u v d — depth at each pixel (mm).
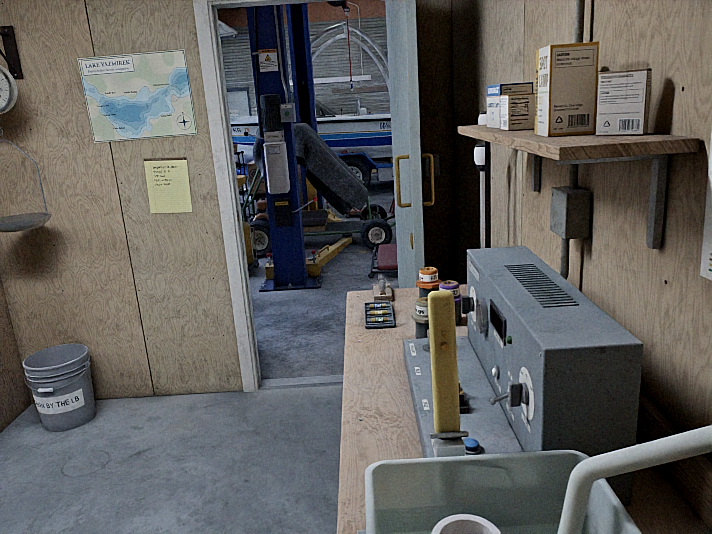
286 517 2221
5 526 2275
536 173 1534
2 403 3005
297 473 2485
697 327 850
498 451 949
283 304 4653
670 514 854
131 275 3062
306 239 6903
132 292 3088
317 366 3499
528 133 1119
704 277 824
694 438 598
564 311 936
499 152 1971
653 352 987
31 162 2900
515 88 1332
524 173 1689
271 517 2227
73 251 3025
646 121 904
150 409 3115
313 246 6532
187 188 2935
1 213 2969
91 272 3057
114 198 2951
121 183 2930
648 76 881
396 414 1178
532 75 1556
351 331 1626
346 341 1559
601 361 809
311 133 6146
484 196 1839
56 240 3009
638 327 1036
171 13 2716
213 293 3092
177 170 2910
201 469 2558
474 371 1231
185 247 3022
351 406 1221
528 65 1585
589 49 950
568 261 1283
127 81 2793
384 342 1536
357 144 9798
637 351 805
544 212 1527
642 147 808
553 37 1376
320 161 6059
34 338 3156
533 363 860
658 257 950
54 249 3022
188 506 2321
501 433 999
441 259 3047
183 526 2210
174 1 2702
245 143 10130
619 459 635
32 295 3090
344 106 13794
